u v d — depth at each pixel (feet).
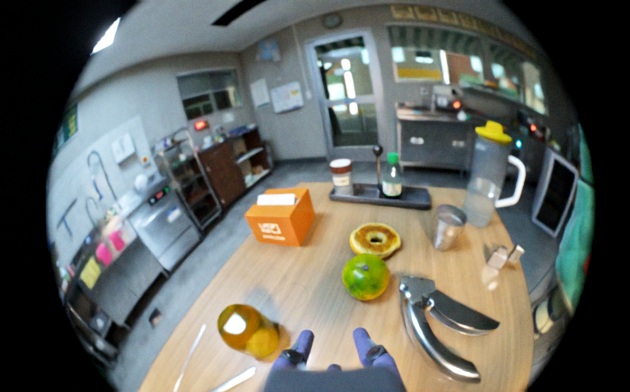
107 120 2.000
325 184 2.112
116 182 3.135
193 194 6.345
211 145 6.376
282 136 10.386
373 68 6.215
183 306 3.341
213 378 0.486
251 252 1.345
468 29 2.410
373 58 5.877
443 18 2.738
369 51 5.702
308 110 8.769
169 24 1.534
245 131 7.800
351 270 0.829
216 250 5.260
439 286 0.780
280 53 6.973
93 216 2.069
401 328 0.662
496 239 0.851
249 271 1.174
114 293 1.909
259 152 9.628
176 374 0.423
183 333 0.714
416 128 5.860
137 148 3.852
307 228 1.449
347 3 3.895
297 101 8.532
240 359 0.620
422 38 4.206
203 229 6.020
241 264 1.245
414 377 0.424
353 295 0.809
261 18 4.292
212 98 7.015
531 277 1.632
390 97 6.799
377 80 6.537
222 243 5.537
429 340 0.484
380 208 1.513
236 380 0.493
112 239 2.165
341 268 1.074
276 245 1.369
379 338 0.652
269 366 0.595
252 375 0.544
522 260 2.161
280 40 6.413
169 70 3.942
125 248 2.691
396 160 1.340
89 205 1.858
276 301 0.941
